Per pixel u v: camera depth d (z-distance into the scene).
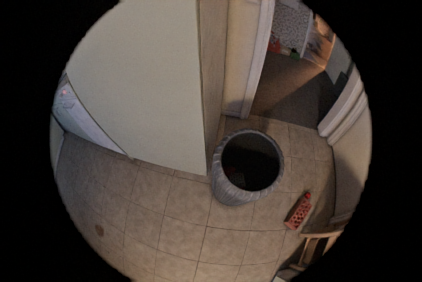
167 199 0.877
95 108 0.418
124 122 0.471
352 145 0.681
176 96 0.312
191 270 0.591
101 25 0.119
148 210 0.824
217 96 0.663
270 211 0.822
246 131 0.561
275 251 0.644
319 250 0.447
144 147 0.658
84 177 0.883
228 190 0.458
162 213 0.823
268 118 1.219
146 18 0.141
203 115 0.371
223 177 0.470
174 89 0.293
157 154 0.703
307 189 0.875
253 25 0.522
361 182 0.421
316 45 2.475
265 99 1.343
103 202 0.799
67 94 0.336
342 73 1.172
